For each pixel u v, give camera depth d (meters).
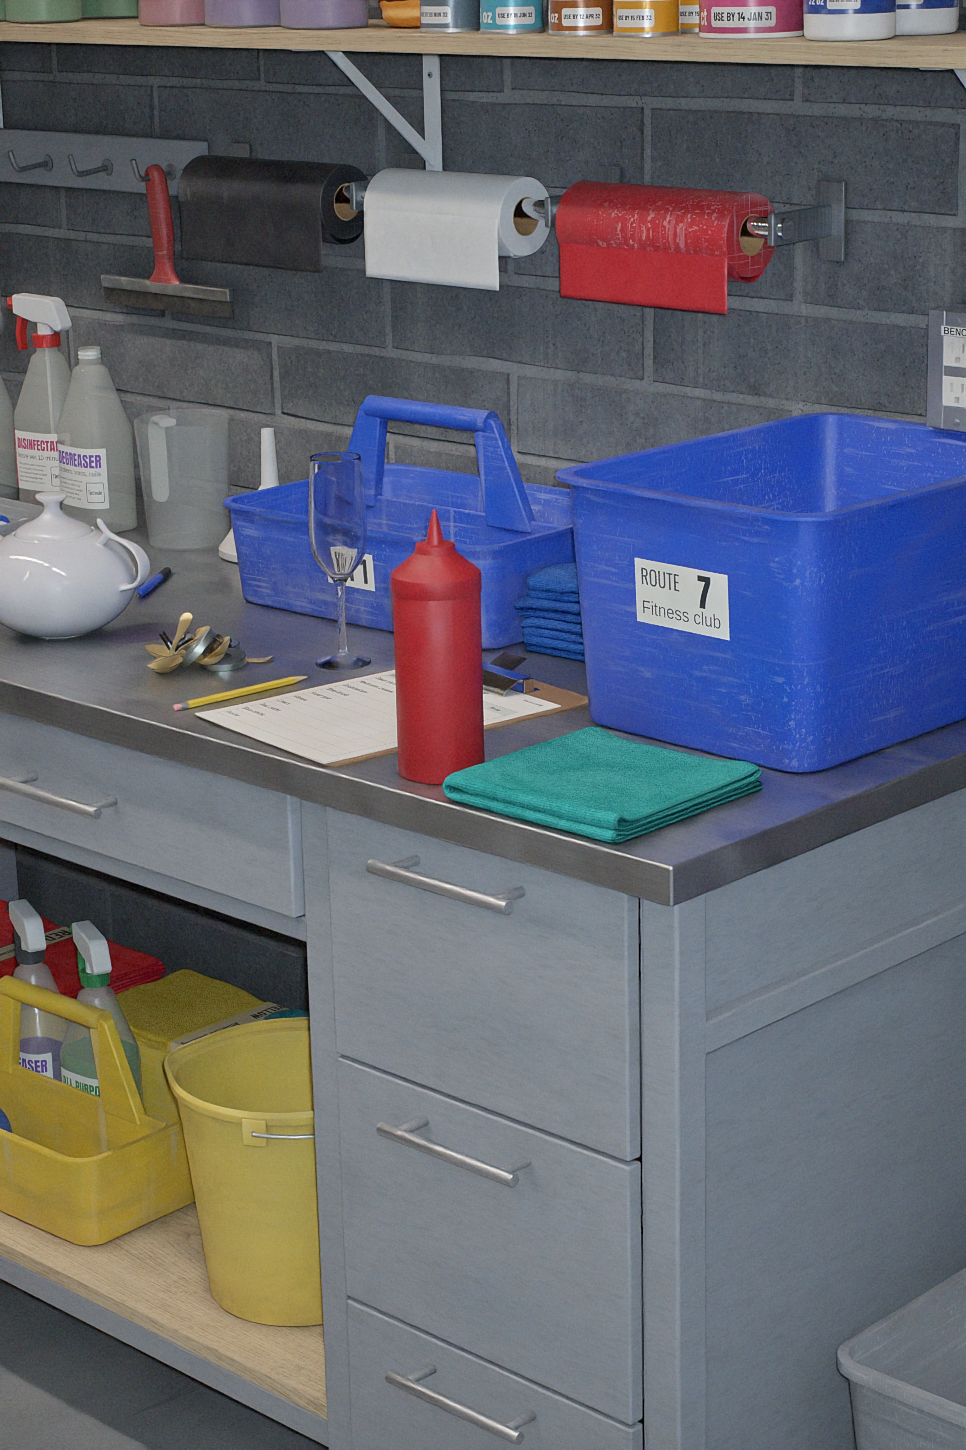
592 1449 2.527
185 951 3.896
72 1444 3.160
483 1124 2.533
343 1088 2.661
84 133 3.649
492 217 3.011
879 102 2.788
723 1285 2.536
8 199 3.800
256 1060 3.134
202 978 3.720
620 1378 2.480
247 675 2.864
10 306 3.604
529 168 3.131
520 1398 2.581
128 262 3.653
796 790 2.458
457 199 3.047
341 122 3.321
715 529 2.484
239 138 3.451
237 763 2.632
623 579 2.581
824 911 2.509
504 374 3.227
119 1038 3.265
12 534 3.022
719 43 2.607
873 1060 2.647
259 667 2.893
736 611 2.493
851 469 2.861
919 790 2.512
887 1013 2.649
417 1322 2.661
